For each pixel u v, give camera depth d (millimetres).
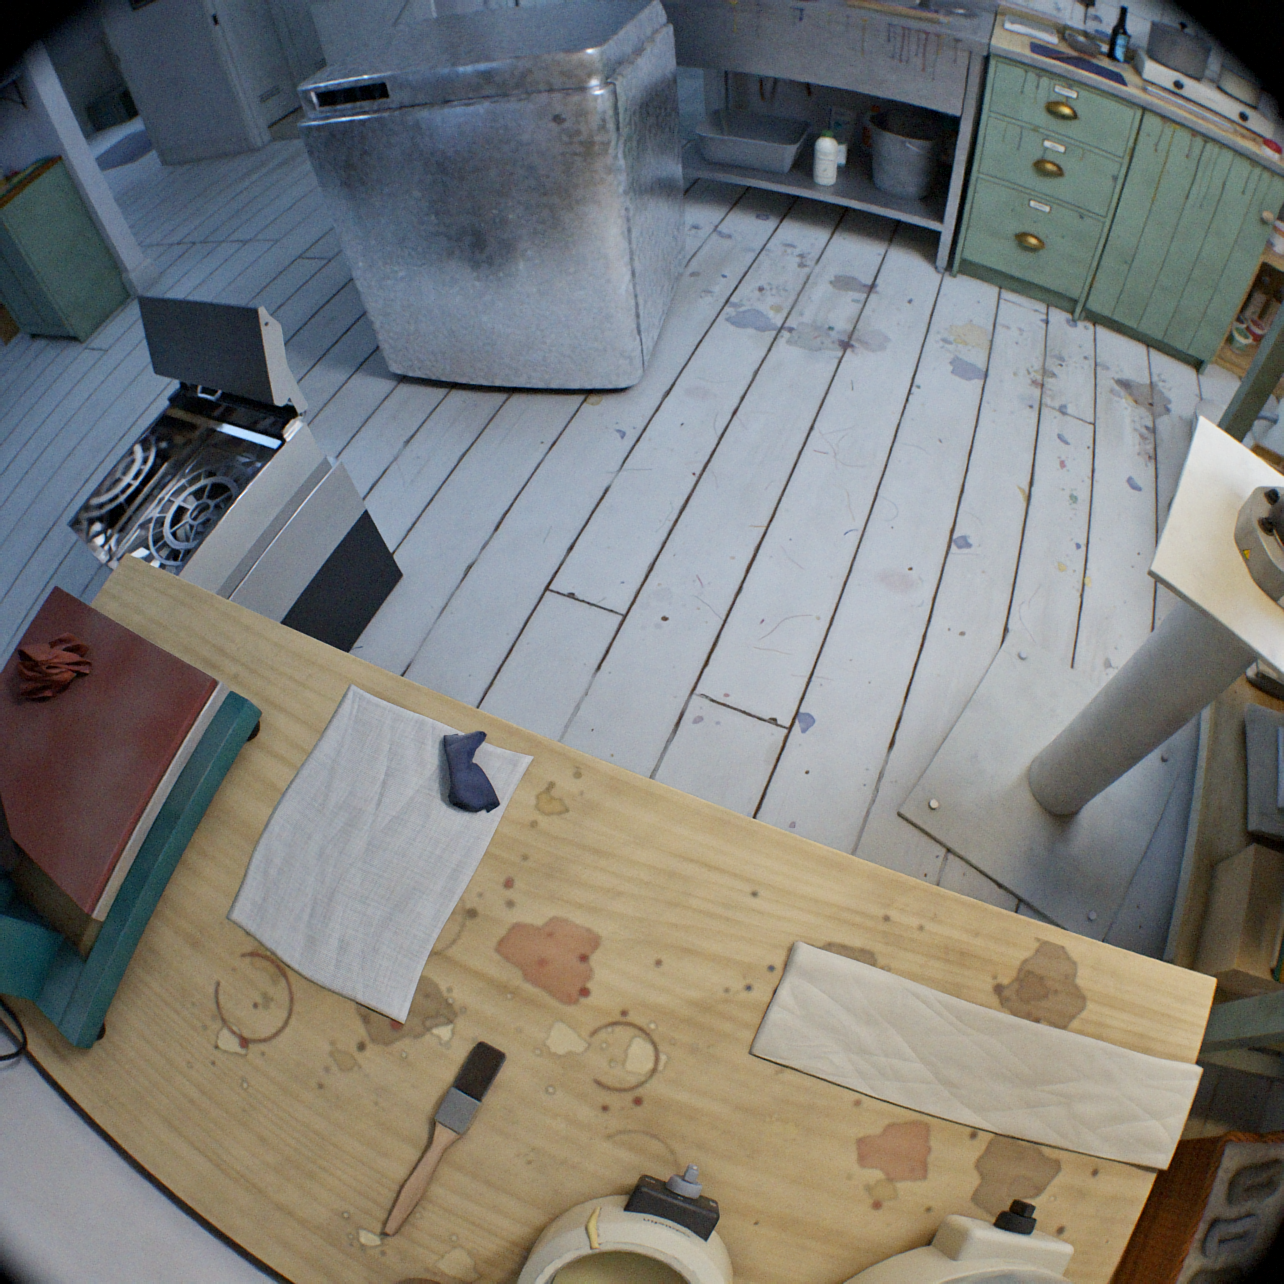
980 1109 500
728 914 600
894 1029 541
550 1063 555
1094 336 2017
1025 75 1405
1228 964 871
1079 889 1277
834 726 1496
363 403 2049
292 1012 582
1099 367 1941
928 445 1813
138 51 2708
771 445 1841
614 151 1318
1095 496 1712
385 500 1862
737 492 1779
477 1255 478
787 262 2218
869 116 2110
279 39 3166
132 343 2450
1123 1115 473
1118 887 1266
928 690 1513
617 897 614
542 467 1862
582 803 653
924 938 574
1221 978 911
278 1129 531
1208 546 699
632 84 1291
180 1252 432
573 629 1643
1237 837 1072
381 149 1326
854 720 1498
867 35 1510
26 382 2501
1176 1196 862
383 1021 576
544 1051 559
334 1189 506
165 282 2662
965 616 1583
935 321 2048
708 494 1782
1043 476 1748
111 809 542
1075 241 1797
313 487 1343
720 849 626
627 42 1226
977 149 1702
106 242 2385
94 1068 552
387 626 1687
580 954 594
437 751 684
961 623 1576
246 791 681
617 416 1923
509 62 1131
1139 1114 469
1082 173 1584
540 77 1163
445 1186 508
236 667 746
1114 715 1050
